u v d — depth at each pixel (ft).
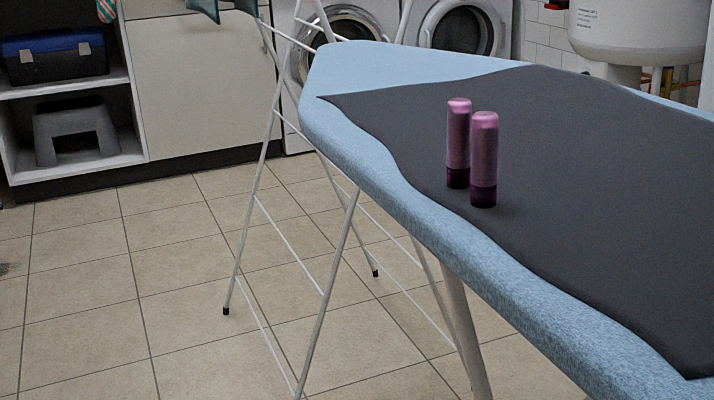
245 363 5.823
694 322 1.185
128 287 7.104
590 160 1.916
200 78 9.481
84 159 9.717
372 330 6.170
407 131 2.230
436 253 1.612
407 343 5.963
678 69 8.394
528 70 2.894
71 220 8.739
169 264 7.518
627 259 1.399
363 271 7.154
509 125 2.238
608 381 1.098
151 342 6.177
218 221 8.477
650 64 7.017
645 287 1.297
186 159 9.991
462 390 5.361
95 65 9.322
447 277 2.744
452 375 5.535
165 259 7.630
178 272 7.342
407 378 5.530
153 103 9.363
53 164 9.537
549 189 1.747
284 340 6.100
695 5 6.683
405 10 3.981
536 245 1.472
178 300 6.817
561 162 1.914
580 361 1.156
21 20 10.071
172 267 7.451
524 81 2.736
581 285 1.315
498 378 5.470
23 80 9.055
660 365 1.092
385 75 2.965
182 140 9.700
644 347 1.137
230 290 6.449
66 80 9.248
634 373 1.078
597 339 1.164
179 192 9.410
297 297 6.752
